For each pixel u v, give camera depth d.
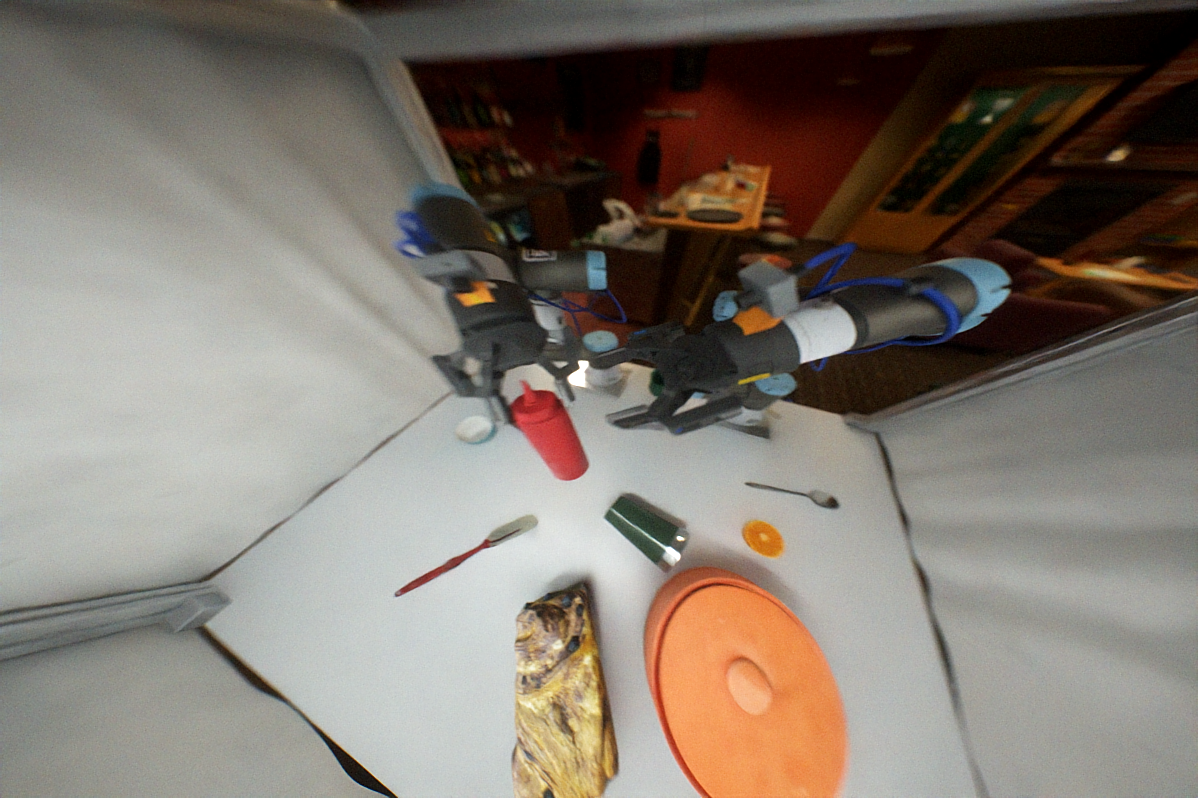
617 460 0.613
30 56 0.211
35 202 0.231
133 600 0.367
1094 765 0.259
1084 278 2.331
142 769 0.255
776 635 0.322
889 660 0.385
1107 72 2.227
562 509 0.532
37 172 0.228
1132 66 2.174
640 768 0.317
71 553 0.320
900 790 0.309
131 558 0.362
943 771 0.318
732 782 0.248
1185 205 2.666
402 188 0.463
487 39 0.299
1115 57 2.329
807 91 3.039
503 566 0.462
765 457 0.623
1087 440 0.355
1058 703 0.293
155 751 0.270
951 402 0.519
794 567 0.466
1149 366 0.331
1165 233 2.945
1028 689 0.315
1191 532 0.266
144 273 0.288
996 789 0.302
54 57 0.218
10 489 0.272
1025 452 0.407
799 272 0.151
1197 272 3.253
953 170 2.976
